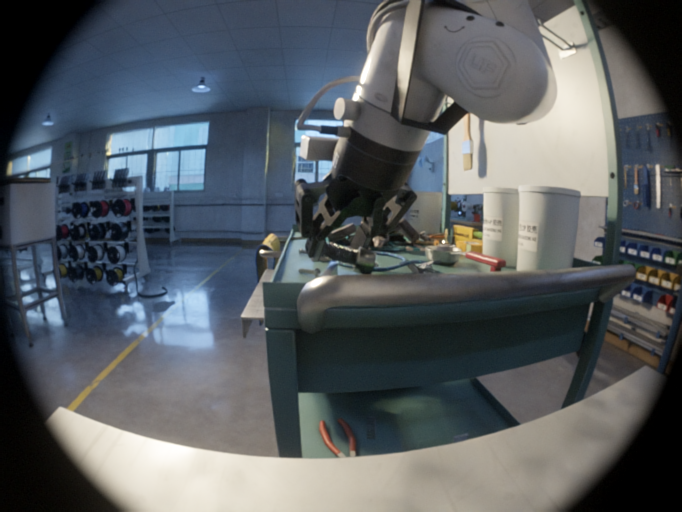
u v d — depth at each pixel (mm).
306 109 241
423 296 205
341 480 77
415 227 814
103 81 3382
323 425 541
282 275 368
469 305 277
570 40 320
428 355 308
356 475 80
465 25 151
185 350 1808
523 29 197
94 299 2438
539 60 132
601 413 86
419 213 800
